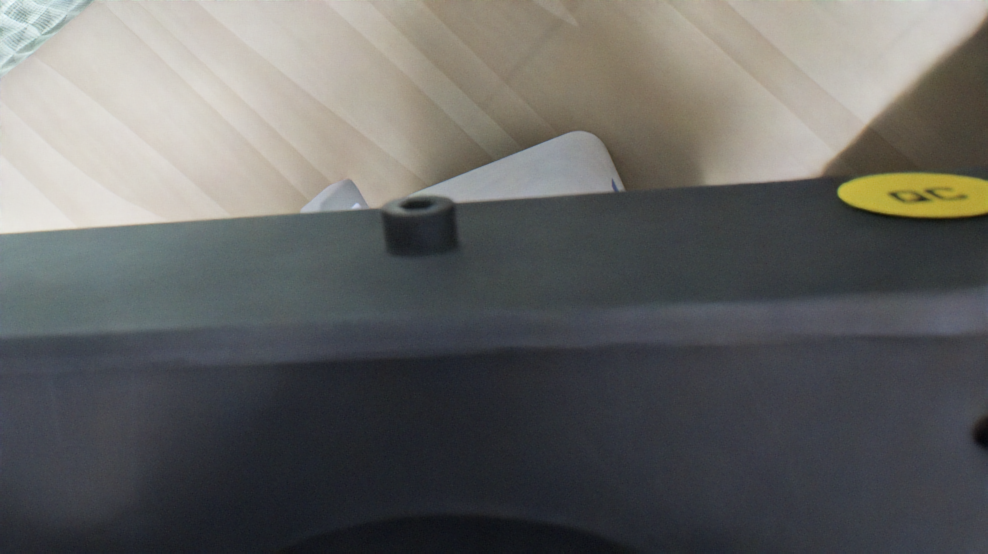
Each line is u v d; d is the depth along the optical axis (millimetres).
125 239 73
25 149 233
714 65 189
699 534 61
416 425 63
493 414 62
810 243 57
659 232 62
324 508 64
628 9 193
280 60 214
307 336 54
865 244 56
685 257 57
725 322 51
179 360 56
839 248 56
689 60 190
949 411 58
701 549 61
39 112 232
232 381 65
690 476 60
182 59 220
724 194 67
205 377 65
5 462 68
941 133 179
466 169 204
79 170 229
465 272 59
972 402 58
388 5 207
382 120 208
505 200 72
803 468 59
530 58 199
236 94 217
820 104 184
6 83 234
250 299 59
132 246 71
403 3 206
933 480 58
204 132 220
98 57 226
